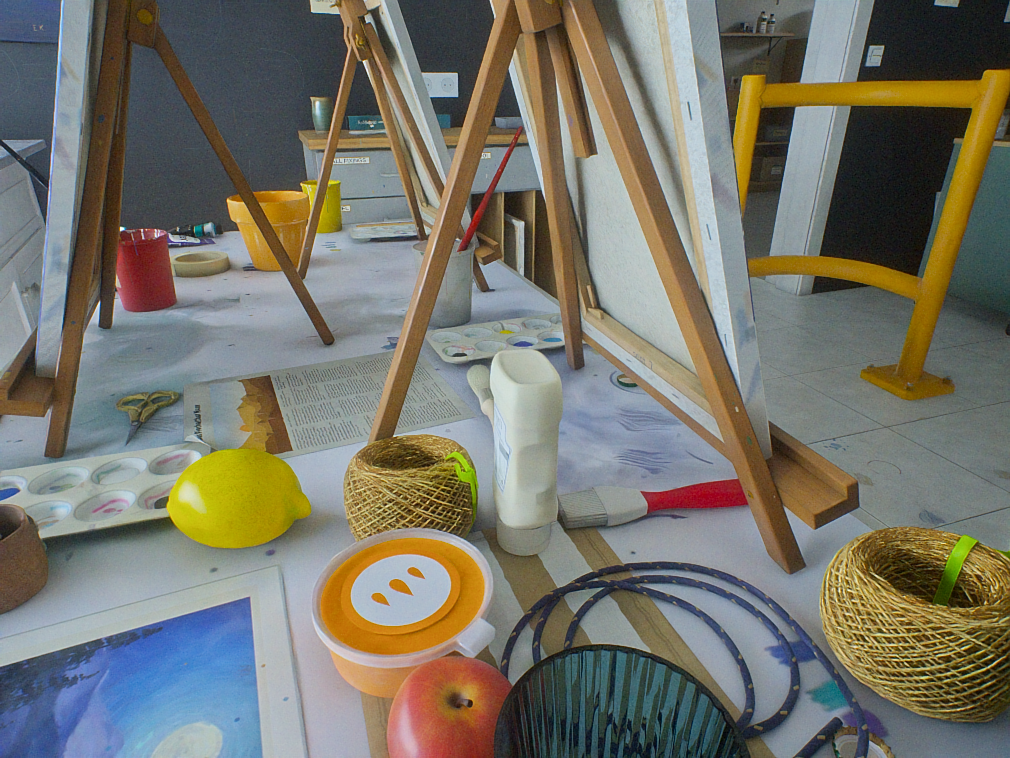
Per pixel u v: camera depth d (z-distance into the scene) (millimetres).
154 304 992
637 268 559
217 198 2354
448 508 454
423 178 1244
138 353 841
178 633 414
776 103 2358
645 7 389
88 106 699
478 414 684
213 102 2237
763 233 4926
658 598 438
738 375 435
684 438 637
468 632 360
